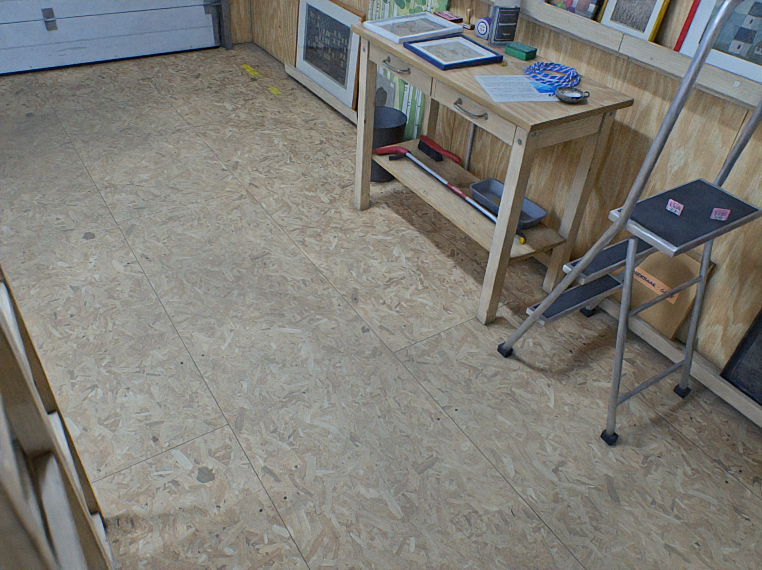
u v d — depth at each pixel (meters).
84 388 1.887
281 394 1.920
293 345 2.091
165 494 1.628
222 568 1.486
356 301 2.293
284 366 2.013
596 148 2.004
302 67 3.830
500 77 1.980
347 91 3.464
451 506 1.657
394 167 2.567
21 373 0.707
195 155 3.089
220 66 4.061
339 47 3.431
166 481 1.658
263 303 2.249
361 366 2.036
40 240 2.455
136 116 3.391
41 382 1.201
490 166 2.712
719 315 1.996
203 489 1.647
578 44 2.135
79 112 3.383
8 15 3.535
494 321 2.257
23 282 2.251
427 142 2.640
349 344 2.113
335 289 2.339
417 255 2.547
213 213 2.690
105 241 2.479
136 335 2.078
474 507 1.659
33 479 0.839
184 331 2.109
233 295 2.273
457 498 1.677
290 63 4.069
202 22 4.158
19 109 3.362
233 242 2.532
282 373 1.989
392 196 2.905
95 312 2.153
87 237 2.492
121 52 3.980
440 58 2.064
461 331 2.203
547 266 2.478
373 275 2.423
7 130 3.163
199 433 1.786
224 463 1.714
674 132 1.935
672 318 2.086
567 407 1.957
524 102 1.831
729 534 1.647
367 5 3.128
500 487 1.713
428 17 2.416
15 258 2.356
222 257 2.448
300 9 3.686
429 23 2.362
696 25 1.734
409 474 1.726
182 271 2.362
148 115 3.411
